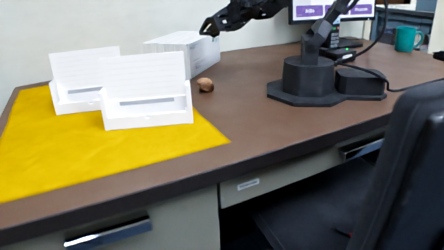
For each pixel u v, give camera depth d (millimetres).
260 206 813
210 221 556
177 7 1105
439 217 445
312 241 682
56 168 493
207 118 657
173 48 885
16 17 880
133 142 569
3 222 373
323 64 715
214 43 1042
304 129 594
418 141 339
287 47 1293
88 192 434
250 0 696
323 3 1223
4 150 553
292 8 1175
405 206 374
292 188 859
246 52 1223
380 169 381
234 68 1010
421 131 345
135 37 1079
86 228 441
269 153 526
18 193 430
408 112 328
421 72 931
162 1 1073
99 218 424
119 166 495
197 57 932
